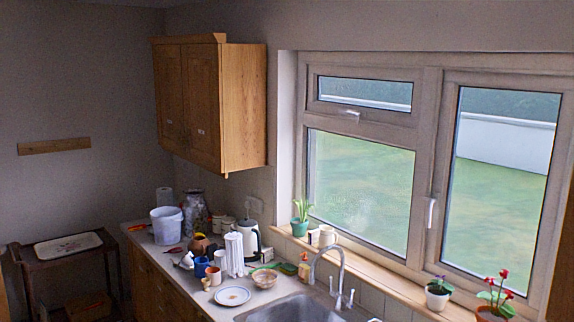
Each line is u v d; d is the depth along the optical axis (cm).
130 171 353.7
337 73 221.3
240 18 257.4
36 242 313.5
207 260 235.4
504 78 154.7
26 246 309.7
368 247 220.4
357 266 212.1
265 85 243.3
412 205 193.0
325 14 200.0
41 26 294.3
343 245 234.0
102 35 319.1
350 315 200.5
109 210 349.7
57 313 330.5
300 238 243.3
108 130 336.0
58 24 300.2
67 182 325.5
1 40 282.2
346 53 211.4
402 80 191.8
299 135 250.5
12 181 303.0
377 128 202.7
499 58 153.0
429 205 182.2
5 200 302.8
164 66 279.4
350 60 209.9
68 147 319.3
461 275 181.6
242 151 243.1
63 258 290.4
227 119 232.7
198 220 280.4
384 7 172.9
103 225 349.3
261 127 247.7
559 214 145.0
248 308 205.4
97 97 326.0
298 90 245.1
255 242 251.1
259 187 267.0
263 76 241.2
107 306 325.6
